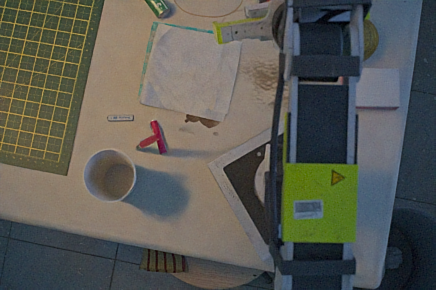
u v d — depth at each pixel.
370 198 1.074
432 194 1.793
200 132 1.088
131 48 1.106
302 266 0.619
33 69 1.100
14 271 1.769
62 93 1.094
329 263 0.618
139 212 1.072
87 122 1.091
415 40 1.109
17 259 1.773
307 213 0.621
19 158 1.081
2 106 1.092
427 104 1.824
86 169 0.978
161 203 1.074
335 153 0.621
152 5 1.091
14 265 1.771
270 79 1.098
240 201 1.060
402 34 1.109
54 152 1.082
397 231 1.777
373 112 1.092
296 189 0.620
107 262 1.772
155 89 1.086
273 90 1.097
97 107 1.094
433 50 1.844
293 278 0.628
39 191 1.076
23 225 1.784
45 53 1.103
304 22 0.664
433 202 1.791
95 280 1.766
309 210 0.620
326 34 0.609
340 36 0.608
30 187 1.077
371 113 1.092
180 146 1.085
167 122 1.090
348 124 0.617
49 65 1.100
